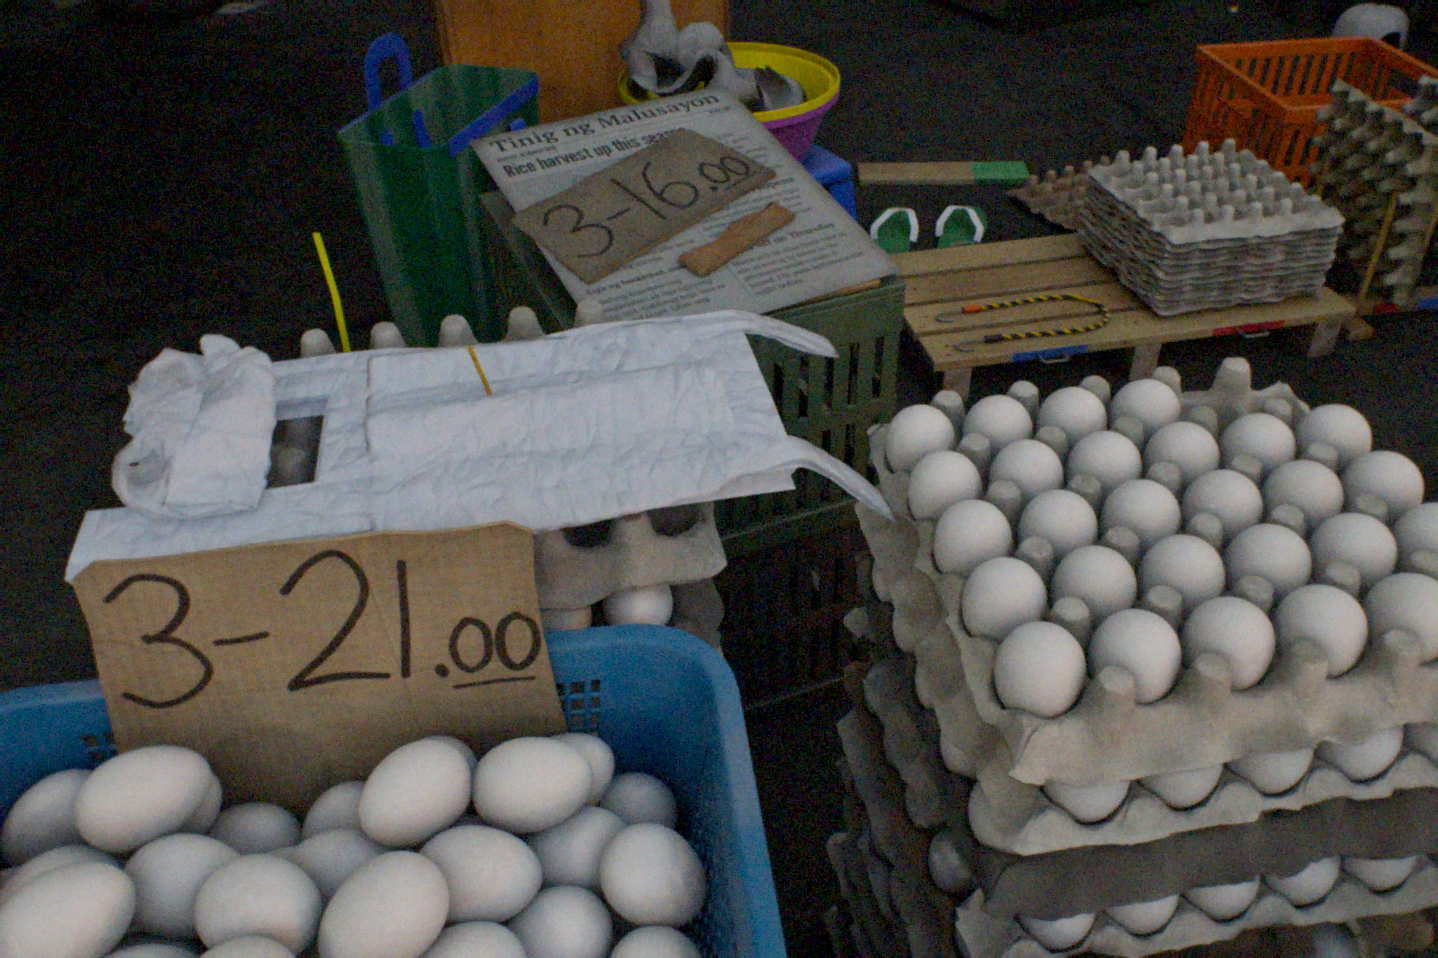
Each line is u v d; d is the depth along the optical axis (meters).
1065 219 2.211
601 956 0.520
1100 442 0.658
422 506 0.607
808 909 1.087
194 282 2.154
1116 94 2.844
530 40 1.868
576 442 0.653
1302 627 0.550
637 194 1.055
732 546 1.094
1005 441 0.685
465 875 0.501
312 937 0.483
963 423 0.711
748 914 0.472
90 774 0.526
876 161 2.540
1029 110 2.770
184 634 0.562
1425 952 1.038
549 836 0.551
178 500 0.593
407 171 1.564
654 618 0.657
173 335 1.995
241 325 2.018
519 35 1.859
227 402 0.628
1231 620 0.542
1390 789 0.575
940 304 1.849
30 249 2.286
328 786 0.609
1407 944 0.687
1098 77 2.948
